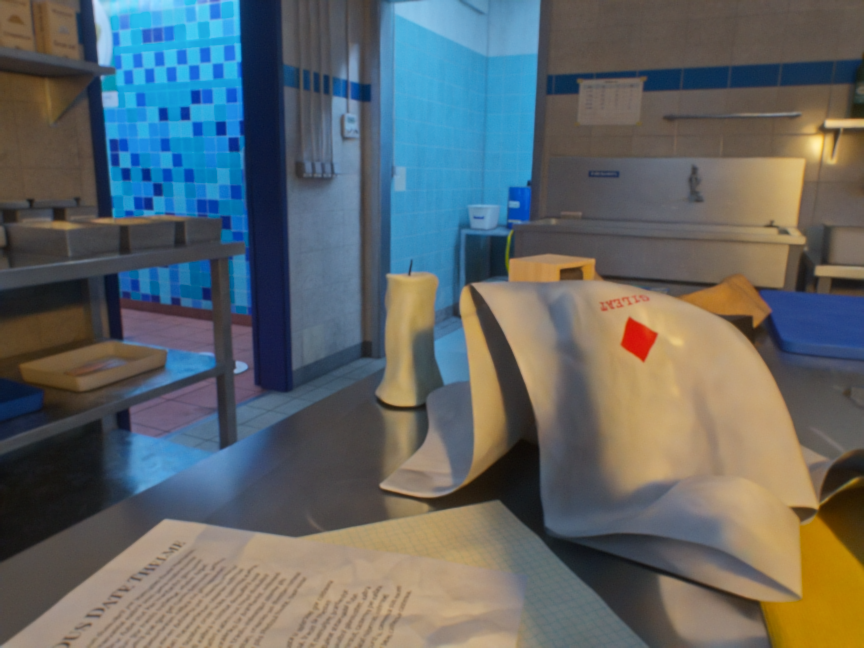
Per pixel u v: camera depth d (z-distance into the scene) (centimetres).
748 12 283.3
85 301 220.7
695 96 298.2
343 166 360.0
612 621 29.7
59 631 28.4
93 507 179.6
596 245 275.9
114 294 234.7
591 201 325.8
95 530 36.7
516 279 81.9
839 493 42.2
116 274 234.5
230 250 188.2
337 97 347.9
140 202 499.7
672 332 40.4
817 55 275.5
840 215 282.5
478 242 556.6
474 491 42.0
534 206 338.8
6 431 144.3
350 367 379.5
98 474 199.2
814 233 286.6
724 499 31.7
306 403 318.8
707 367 39.6
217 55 442.9
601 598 31.5
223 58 441.2
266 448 48.0
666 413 39.9
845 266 237.5
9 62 179.9
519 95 523.9
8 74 194.7
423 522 37.9
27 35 182.8
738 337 39.7
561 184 330.7
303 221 332.6
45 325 213.6
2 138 195.1
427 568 33.3
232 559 33.9
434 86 450.1
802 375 68.4
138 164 493.2
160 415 300.0
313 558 34.1
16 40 180.4
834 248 241.9
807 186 285.8
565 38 318.0
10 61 178.2
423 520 38.1
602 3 307.9
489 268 556.7
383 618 29.5
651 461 39.5
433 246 476.2
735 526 30.7
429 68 440.5
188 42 451.5
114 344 204.3
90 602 30.3
